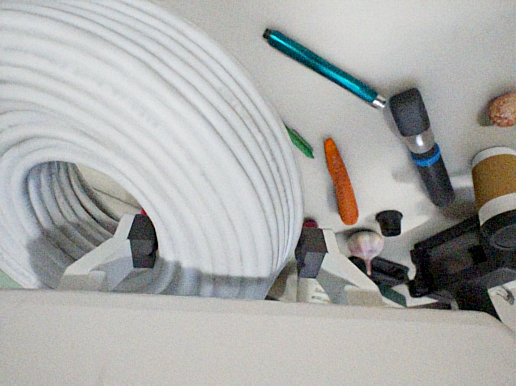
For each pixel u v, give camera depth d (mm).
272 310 111
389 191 486
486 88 338
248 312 109
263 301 114
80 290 115
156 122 104
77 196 187
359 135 404
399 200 501
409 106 332
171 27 112
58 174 173
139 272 166
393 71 332
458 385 100
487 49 306
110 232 196
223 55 117
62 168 173
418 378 100
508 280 475
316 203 527
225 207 116
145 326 101
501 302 1166
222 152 107
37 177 156
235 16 303
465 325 116
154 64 100
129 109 102
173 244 137
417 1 279
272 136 125
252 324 106
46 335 95
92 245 182
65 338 95
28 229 162
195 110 103
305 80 350
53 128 116
